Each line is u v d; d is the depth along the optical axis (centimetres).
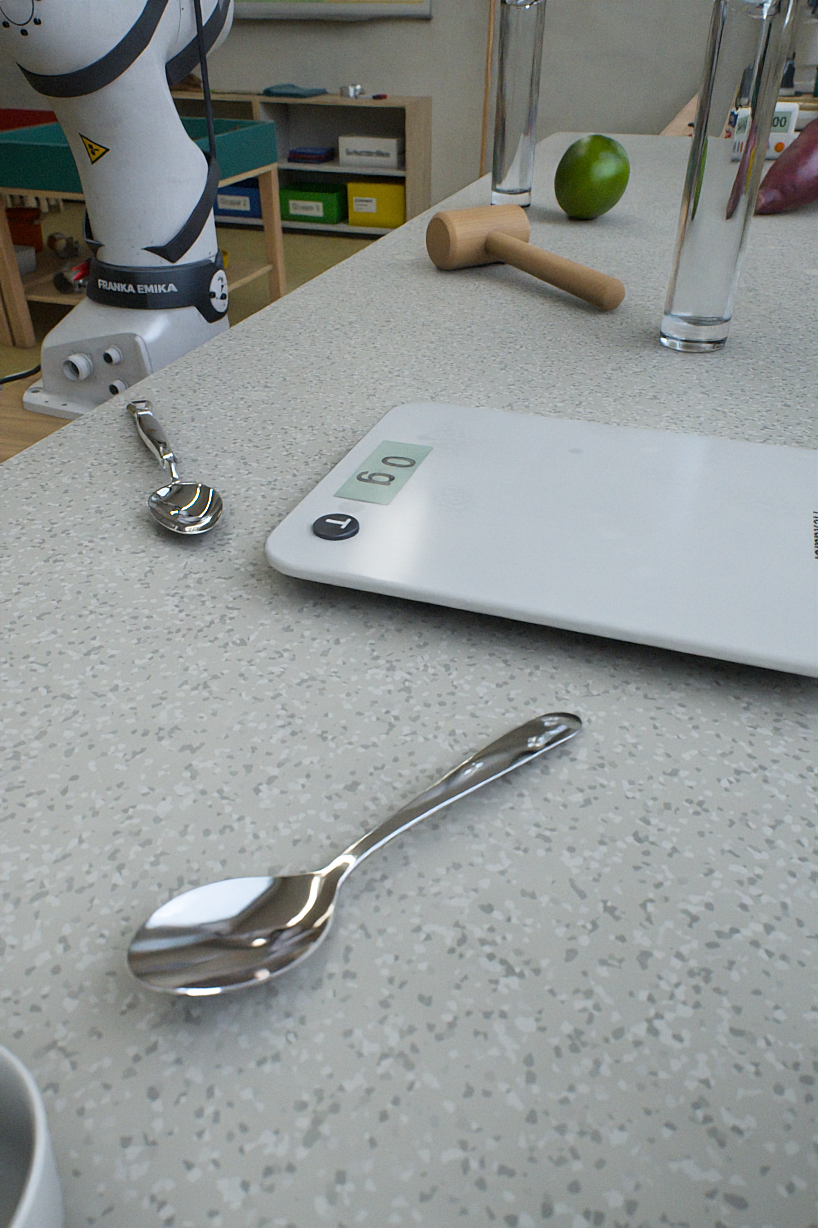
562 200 89.1
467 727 28.1
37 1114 15.1
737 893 22.9
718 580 31.8
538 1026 20.0
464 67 439.4
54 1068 19.2
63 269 314.4
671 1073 19.1
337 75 460.3
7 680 30.1
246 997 20.6
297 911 22.3
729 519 35.5
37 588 34.7
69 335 85.9
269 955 20.9
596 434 42.4
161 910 20.9
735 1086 18.9
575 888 23.1
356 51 451.6
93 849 24.1
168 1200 17.2
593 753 27.1
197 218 80.1
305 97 440.7
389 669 30.5
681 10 400.0
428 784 26.1
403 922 22.2
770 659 28.3
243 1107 18.6
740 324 62.3
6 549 37.2
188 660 31.0
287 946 21.2
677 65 410.9
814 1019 20.2
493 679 30.1
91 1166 17.7
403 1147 17.9
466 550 33.5
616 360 56.3
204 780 26.2
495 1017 20.2
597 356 56.9
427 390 52.1
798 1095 18.8
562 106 434.4
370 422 48.2
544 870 23.5
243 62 472.2
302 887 22.8
